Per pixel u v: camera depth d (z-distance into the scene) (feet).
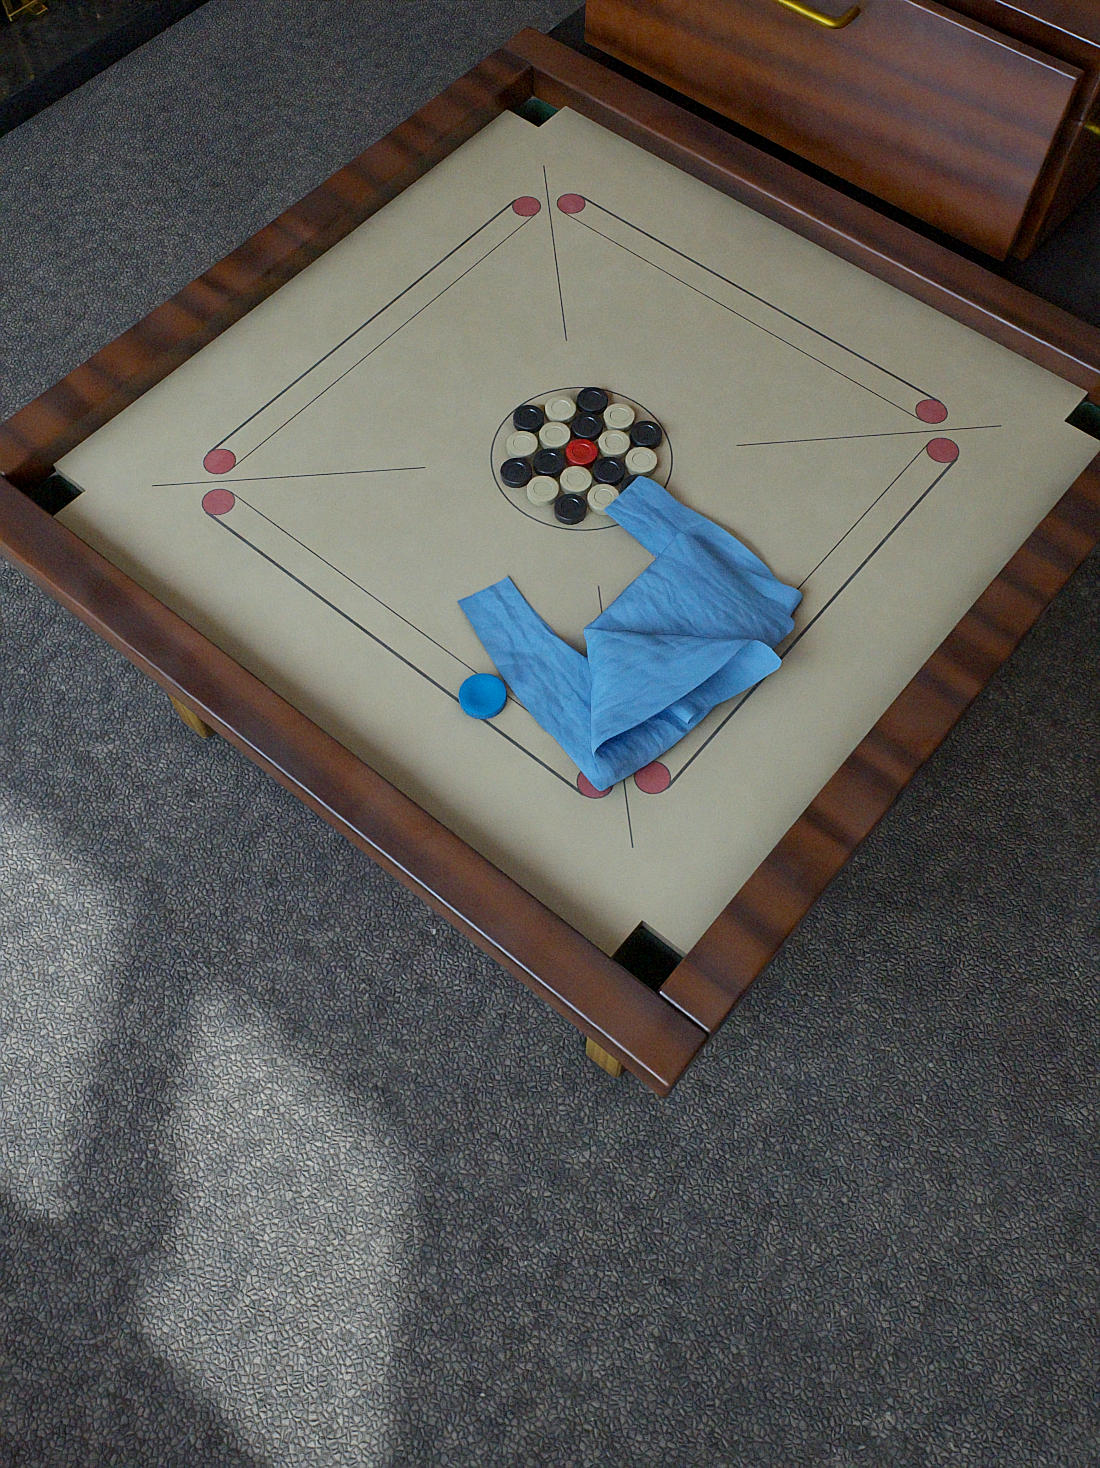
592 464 3.976
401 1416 4.069
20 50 6.890
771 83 4.400
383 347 4.208
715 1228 4.321
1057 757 5.134
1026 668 5.324
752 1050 4.595
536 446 3.984
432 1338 4.170
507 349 4.204
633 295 4.314
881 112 4.199
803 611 3.733
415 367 4.168
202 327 4.148
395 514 3.896
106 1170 4.412
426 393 4.118
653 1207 4.352
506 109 4.742
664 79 4.692
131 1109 4.505
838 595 3.758
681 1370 4.127
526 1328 4.183
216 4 7.336
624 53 4.732
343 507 3.908
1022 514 3.891
